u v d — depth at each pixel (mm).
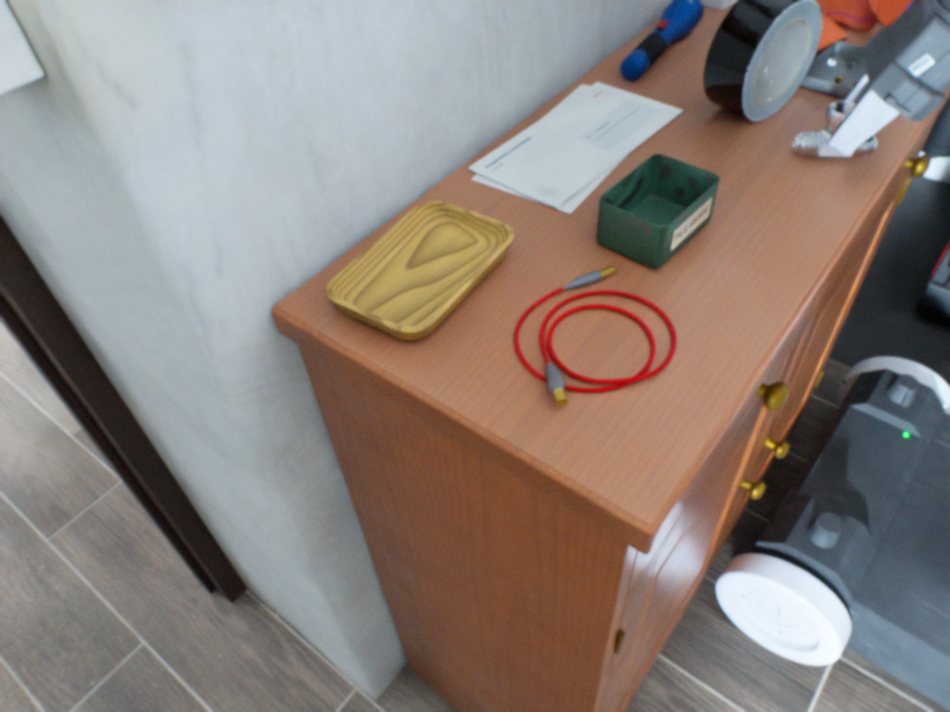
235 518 929
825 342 1156
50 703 1205
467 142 718
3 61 393
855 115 627
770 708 1134
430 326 530
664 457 460
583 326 545
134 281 552
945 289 1589
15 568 1382
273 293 591
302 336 572
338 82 546
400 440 610
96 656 1255
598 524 457
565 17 762
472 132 717
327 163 574
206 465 844
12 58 396
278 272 586
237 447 675
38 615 1314
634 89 793
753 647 1200
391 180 649
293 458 711
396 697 1179
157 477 1026
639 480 449
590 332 540
